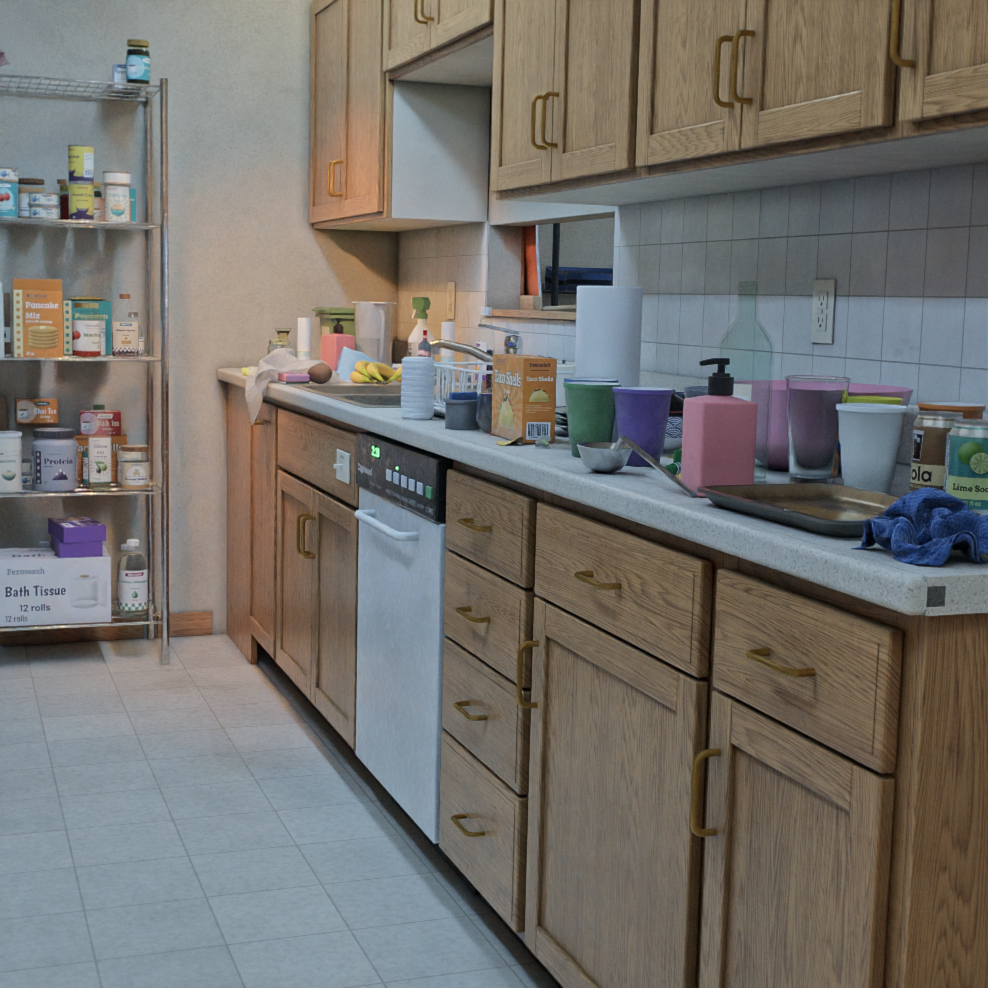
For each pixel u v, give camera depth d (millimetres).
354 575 3480
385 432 3154
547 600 2387
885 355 2549
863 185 2599
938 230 2406
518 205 4180
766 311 2915
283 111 5072
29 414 4822
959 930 1537
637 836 2083
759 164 2416
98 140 4884
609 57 2817
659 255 3345
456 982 2610
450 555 2810
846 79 2083
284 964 2664
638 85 2684
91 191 4573
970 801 1521
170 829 3318
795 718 1671
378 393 4283
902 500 1623
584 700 2248
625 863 2122
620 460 2233
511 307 4458
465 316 4599
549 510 2342
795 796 1689
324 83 4907
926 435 1932
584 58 2926
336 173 4749
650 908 2048
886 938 1550
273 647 4376
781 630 1692
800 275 2796
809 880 1665
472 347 4038
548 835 2395
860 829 1555
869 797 1539
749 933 1794
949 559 1552
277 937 2775
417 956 2709
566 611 2307
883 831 1529
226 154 5027
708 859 1871
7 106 4779
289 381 4243
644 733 2055
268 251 5114
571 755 2300
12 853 3155
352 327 4971
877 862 1531
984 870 1538
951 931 1533
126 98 4874
